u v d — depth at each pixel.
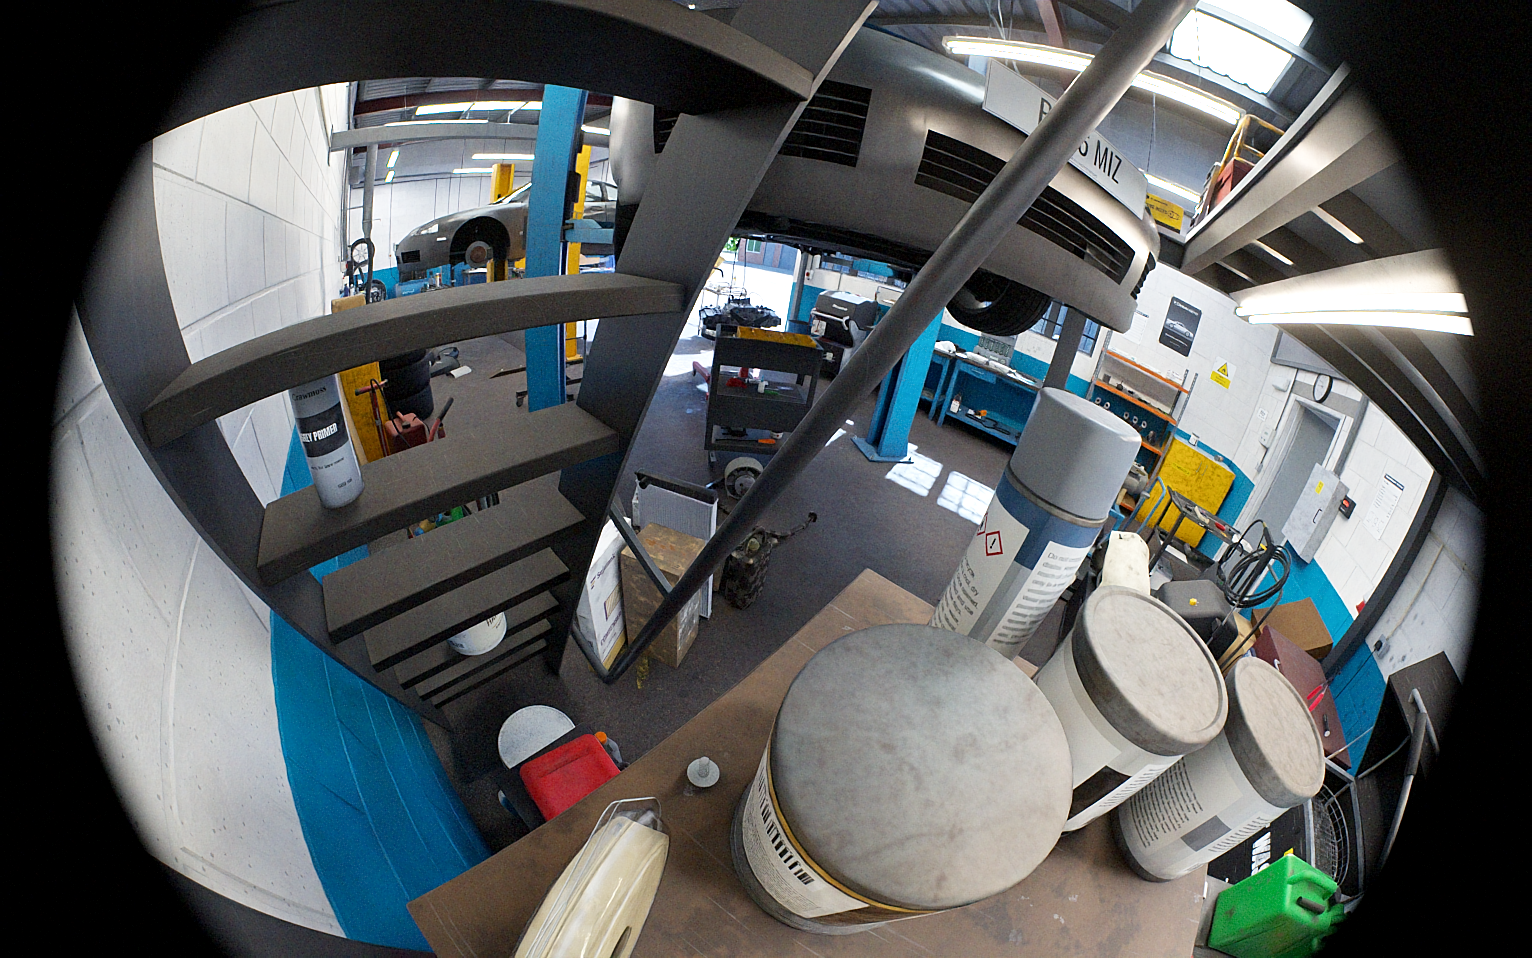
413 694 0.861
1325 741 0.462
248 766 0.143
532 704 1.434
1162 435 3.642
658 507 1.675
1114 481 0.165
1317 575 1.201
